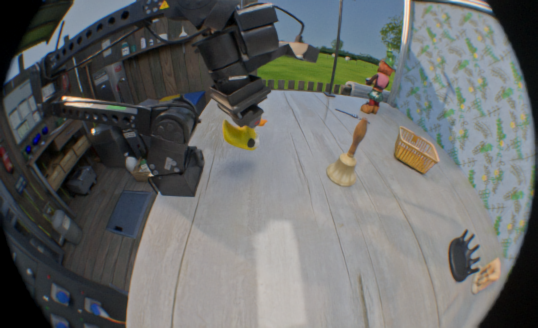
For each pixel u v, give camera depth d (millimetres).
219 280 187
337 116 627
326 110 670
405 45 571
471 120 263
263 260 218
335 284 178
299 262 214
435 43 343
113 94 1239
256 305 160
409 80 669
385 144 478
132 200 1135
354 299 151
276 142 462
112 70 1103
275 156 414
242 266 208
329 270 198
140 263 180
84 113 164
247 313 149
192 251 220
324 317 138
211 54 170
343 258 211
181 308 140
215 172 365
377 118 659
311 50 197
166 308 133
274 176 359
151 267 181
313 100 765
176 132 214
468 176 301
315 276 193
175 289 163
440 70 391
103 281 484
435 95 486
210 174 360
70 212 718
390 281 157
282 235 252
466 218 182
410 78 655
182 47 1217
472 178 272
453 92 347
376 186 330
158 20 941
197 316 135
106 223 880
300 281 189
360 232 245
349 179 331
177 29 1075
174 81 1456
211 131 509
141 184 1291
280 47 219
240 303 161
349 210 285
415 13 361
